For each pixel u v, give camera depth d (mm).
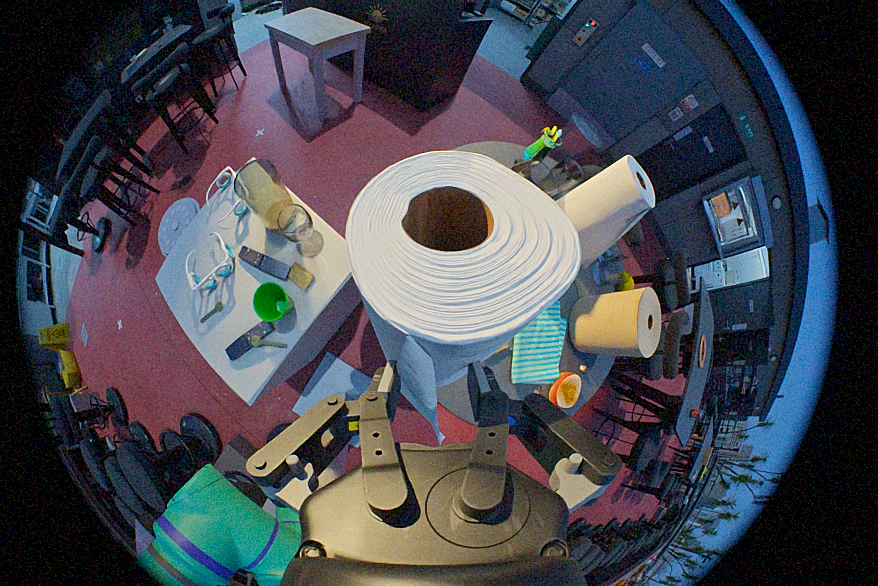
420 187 119
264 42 1593
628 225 388
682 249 1030
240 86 1426
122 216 721
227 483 200
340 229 1454
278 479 50
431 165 131
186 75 620
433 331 81
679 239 2236
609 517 1511
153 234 1027
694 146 1280
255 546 119
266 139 1423
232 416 1022
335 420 87
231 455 819
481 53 2352
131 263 906
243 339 457
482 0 1520
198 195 1204
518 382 458
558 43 1579
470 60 1538
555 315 523
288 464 55
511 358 480
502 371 470
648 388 1114
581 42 1375
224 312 471
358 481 54
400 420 1314
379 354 1370
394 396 119
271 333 499
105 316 684
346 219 1475
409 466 63
